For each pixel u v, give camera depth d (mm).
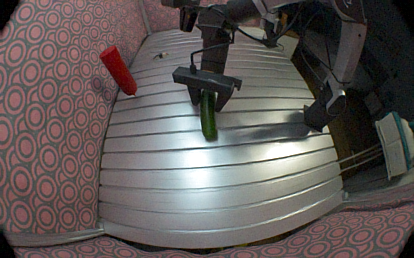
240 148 333
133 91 377
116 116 390
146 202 277
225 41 219
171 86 433
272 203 268
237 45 552
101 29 270
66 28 123
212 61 245
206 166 316
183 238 240
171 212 277
